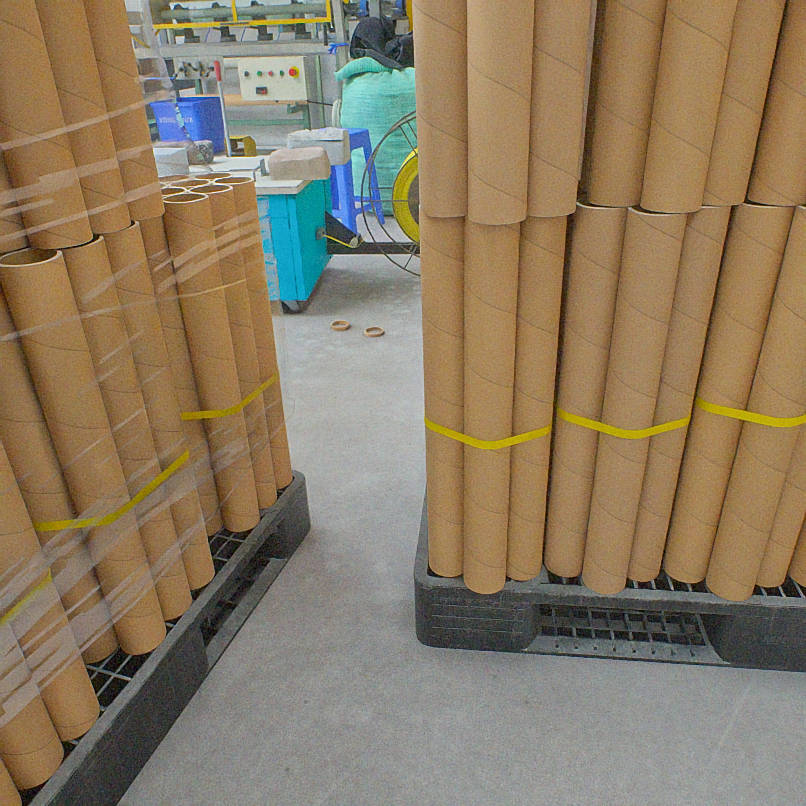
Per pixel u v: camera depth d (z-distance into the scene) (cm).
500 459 89.0
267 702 99.9
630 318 79.2
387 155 335.8
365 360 202.1
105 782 84.5
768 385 82.0
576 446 91.2
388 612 114.6
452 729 95.1
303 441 163.2
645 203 74.3
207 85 580.0
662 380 85.7
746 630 98.8
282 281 227.8
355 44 351.9
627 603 98.8
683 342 82.4
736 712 96.0
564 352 87.2
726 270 80.0
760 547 92.5
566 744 92.6
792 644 99.1
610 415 86.3
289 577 122.7
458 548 100.9
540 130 69.1
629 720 95.5
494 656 105.9
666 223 73.0
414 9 66.4
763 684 99.9
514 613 102.3
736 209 77.1
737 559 93.7
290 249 222.2
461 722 96.0
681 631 108.5
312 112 571.0
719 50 65.3
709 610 97.7
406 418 171.3
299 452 159.0
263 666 105.6
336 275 273.0
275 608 116.2
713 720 95.1
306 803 86.7
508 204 69.8
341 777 89.5
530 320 82.4
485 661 105.1
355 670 104.4
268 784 89.0
